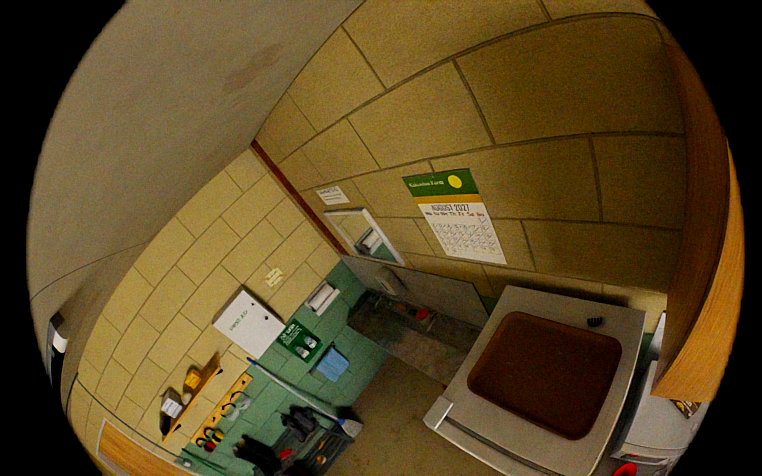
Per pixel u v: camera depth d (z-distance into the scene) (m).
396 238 1.388
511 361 0.743
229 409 1.830
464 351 1.693
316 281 2.282
